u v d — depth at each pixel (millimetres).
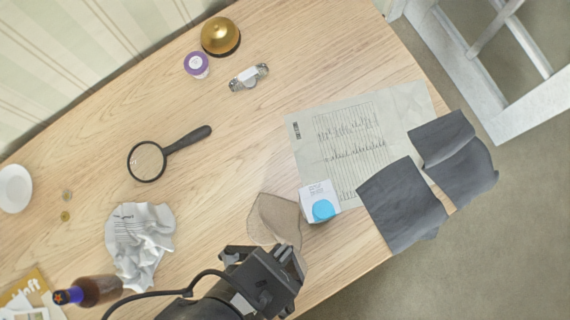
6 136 913
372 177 928
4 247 925
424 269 1631
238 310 536
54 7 682
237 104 958
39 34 714
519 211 1651
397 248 902
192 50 977
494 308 1601
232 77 966
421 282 1624
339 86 958
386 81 958
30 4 636
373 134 942
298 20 982
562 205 1649
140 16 864
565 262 1616
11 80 766
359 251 910
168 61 975
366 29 976
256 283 503
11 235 928
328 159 937
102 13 781
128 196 935
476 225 1648
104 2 757
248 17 985
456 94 1721
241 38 979
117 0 775
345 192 927
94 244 922
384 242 911
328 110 951
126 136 954
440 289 1619
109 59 930
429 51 1748
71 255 920
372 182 926
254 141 946
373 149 938
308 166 936
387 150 937
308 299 899
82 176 944
